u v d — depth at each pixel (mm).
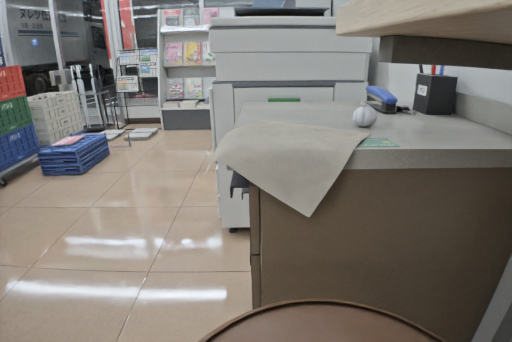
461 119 701
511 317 512
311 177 474
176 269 1305
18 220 1668
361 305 313
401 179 499
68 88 3620
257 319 298
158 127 3828
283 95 1271
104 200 1924
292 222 528
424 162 488
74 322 1012
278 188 474
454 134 566
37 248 1419
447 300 617
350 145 485
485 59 308
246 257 1381
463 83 733
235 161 463
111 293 1159
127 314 1063
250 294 1167
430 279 590
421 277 587
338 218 527
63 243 1468
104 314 1057
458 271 585
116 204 1873
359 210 521
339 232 538
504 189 512
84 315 1046
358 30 270
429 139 530
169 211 1789
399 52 306
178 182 2189
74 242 1480
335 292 595
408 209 522
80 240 1498
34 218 1695
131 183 2179
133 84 3672
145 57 3710
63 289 1164
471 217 533
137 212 1778
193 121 3646
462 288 605
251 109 818
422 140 524
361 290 595
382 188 505
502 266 585
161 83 3585
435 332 658
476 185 507
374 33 293
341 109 807
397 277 584
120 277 1249
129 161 2628
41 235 1529
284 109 814
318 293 595
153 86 3703
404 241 550
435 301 616
